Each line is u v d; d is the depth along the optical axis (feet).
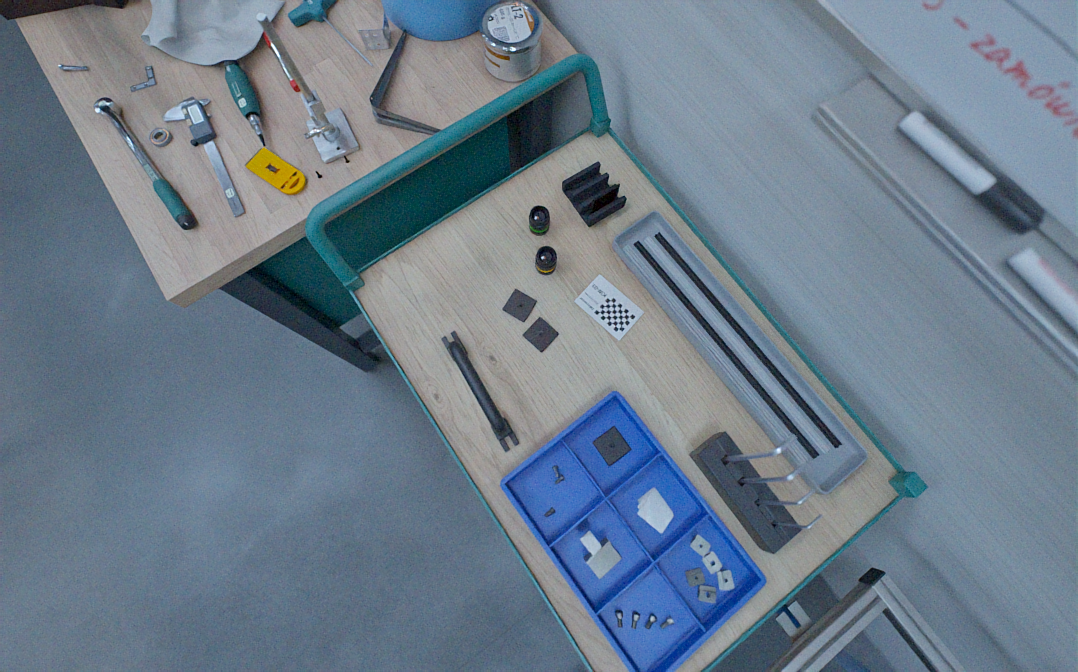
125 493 4.903
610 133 2.836
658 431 2.398
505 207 2.723
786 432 2.389
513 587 4.688
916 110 1.493
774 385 2.436
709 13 2.002
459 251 2.650
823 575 4.401
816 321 2.523
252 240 2.520
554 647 4.552
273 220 2.552
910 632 2.312
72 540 4.787
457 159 3.451
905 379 2.227
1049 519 2.006
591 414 2.368
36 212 5.737
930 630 2.315
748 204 2.460
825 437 2.383
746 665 4.520
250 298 2.990
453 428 2.397
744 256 2.732
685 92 2.386
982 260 1.346
